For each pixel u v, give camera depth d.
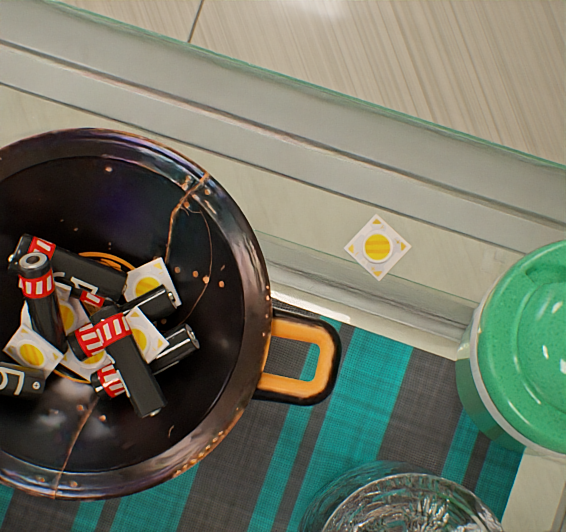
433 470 0.785
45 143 0.737
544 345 0.649
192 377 0.745
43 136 0.736
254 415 0.786
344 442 0.786
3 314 0.755
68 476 0.724
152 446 0.732
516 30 1.786
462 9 1.787
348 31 1.782
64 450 0.735
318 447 0.785
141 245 0.760
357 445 0.786
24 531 0.778
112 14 1.779
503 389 0.663
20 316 0.758
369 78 1.777
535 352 0.651
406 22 1.784
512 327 0.667
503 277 0.676
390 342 0.791
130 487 0.720
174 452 0.725
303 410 0.787
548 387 0.651
